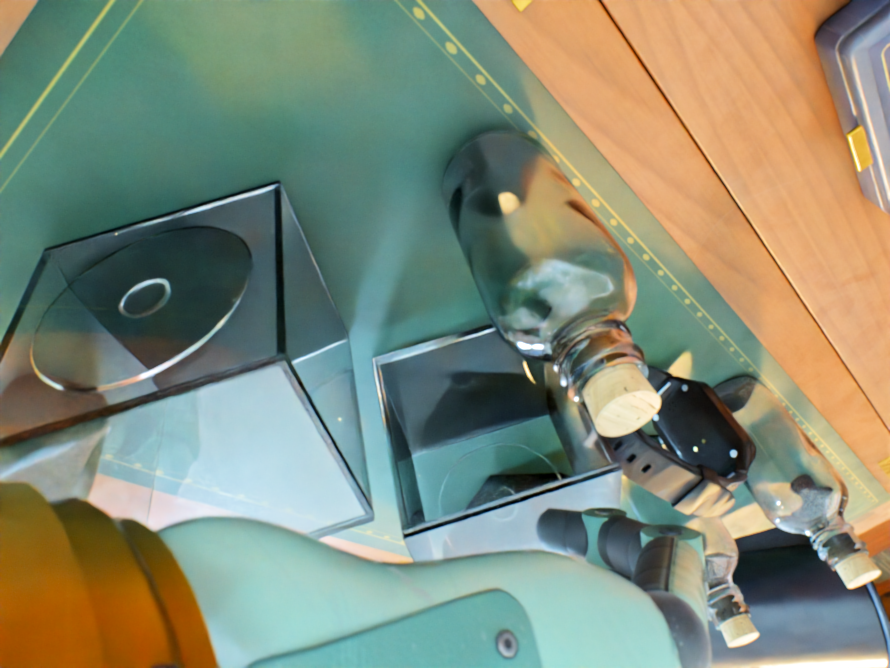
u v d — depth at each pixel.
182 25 0.153
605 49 0.185
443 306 0.238
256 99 0.169
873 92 0.199
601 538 0.152
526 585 0.086
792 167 0.235
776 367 0.326
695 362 0.305
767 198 0.243
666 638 0.092
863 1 0.190
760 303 0.287
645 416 0.130
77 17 0.146
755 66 0.202
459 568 0.087
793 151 0.230
